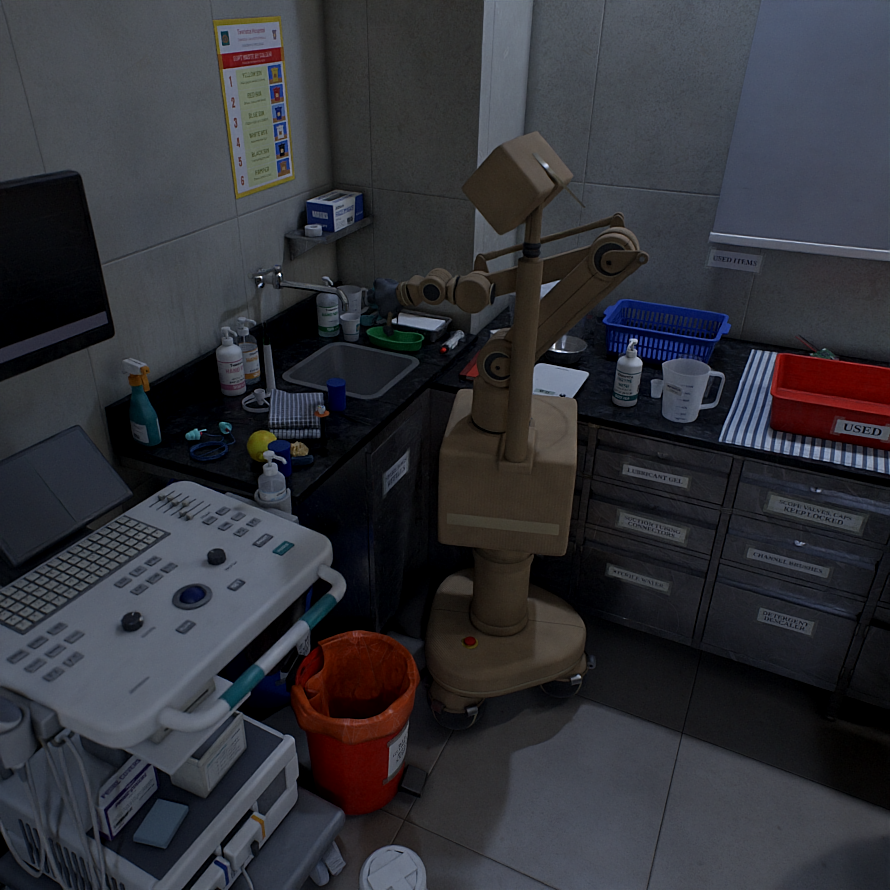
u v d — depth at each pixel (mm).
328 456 2033
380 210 2697
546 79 2690
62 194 1426
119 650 1328
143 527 1609
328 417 2213
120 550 1545
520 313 1709
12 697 1258
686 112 2560
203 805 1701
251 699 2392
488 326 2869
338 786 2063
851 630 2274
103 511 1623
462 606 2442
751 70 2390
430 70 2423
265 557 1540
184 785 1722
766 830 2127
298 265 2649
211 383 2339
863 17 2240
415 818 2125
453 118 2456
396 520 2495
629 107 2621
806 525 2193
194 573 1497
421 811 2142
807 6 2277
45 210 1406
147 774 1686
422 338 2614
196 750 1700
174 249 2119
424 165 2561
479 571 2269
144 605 1421
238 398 2303
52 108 1721
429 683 2338
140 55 1897
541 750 2313
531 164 1544
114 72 1842
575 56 2623
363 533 2374
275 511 1690
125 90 1878
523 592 2293
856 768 2300
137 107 1918
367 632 2165
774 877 2023
